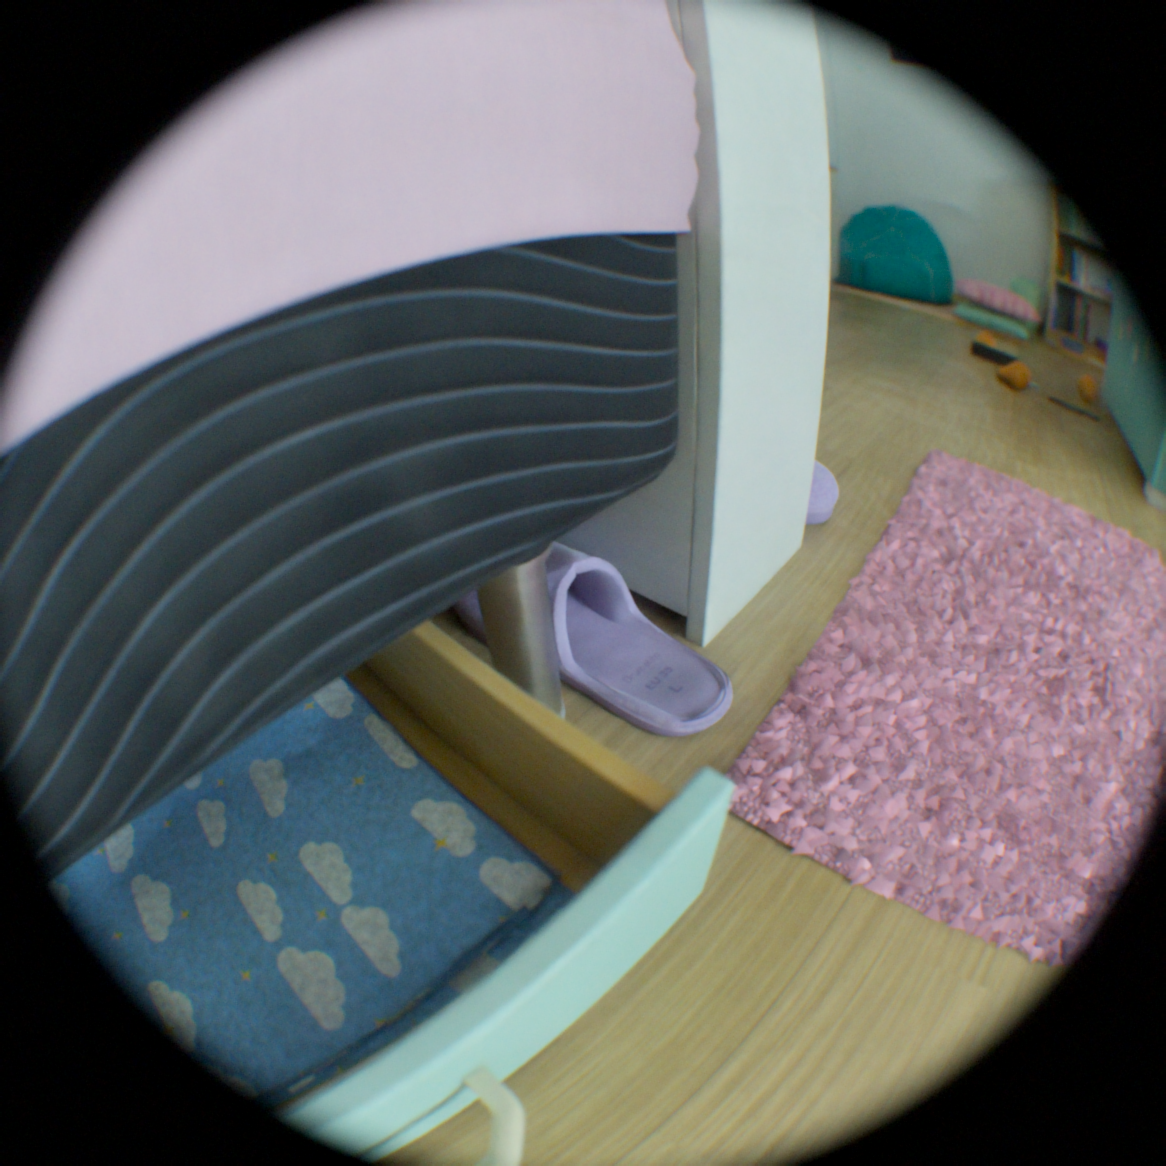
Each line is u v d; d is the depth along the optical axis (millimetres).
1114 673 295
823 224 299
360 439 150
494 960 203
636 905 148
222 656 138
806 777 287
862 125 2029
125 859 201
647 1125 145
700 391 285
